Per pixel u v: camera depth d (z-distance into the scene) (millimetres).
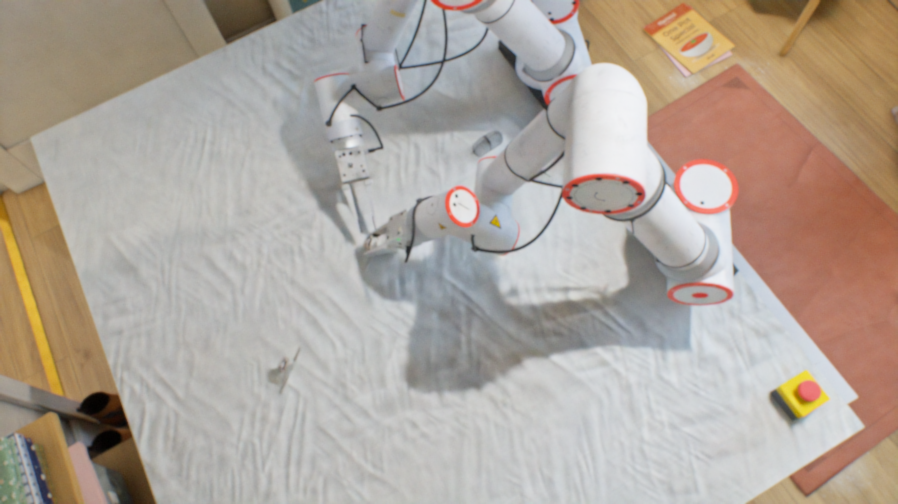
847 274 2238
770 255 2283
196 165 1682
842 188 2362
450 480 1342
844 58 2585
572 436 1359
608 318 1450
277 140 1694
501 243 1317
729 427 1344
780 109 2507
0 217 2569
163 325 1518
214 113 1741
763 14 2695
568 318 1457
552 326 1452
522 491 1324
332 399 1424
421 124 1682
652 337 1427
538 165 1217
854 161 2409
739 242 2310
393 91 1460
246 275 1552
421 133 1672
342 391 1429
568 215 1554
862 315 2181
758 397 1363
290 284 1535
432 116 1689
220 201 1636
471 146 1646
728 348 1406
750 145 2456
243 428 1413
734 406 1359
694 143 2476
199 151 1698
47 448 1338
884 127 2454
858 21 2648
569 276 1495
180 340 1501
